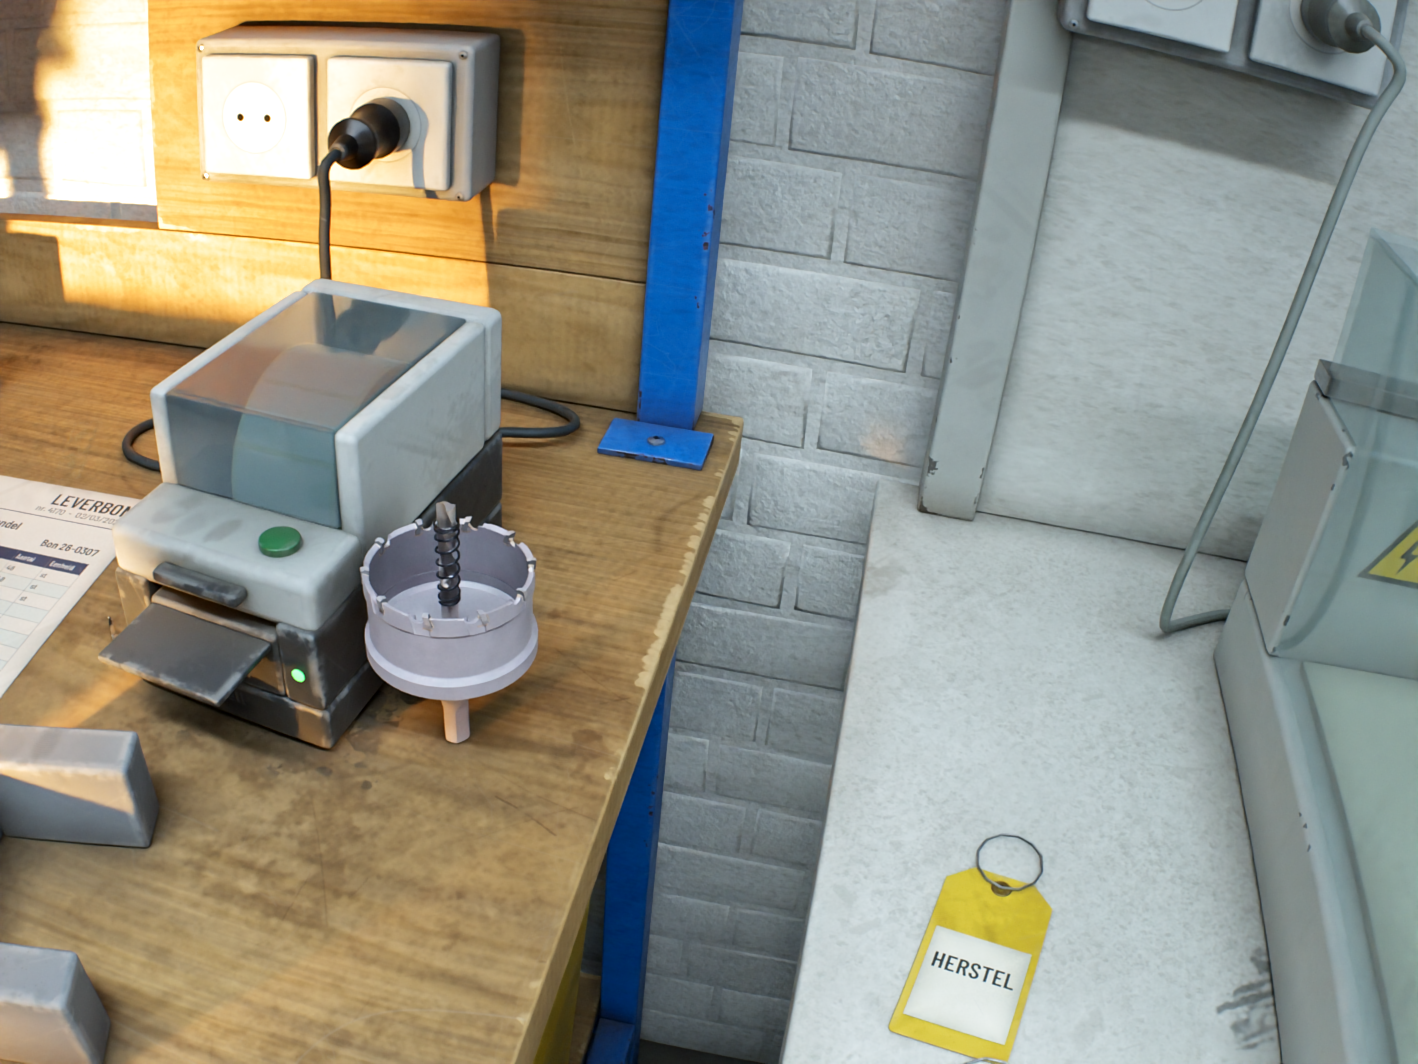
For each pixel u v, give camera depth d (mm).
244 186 808
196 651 506
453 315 616
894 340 850
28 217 863
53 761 455
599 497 759
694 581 736
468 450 627
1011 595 761
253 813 513
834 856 567
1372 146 642
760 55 760
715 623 1016
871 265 825
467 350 595
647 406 829
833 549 957
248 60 690
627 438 814
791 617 1001
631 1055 1248
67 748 463
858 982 505
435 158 708
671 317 790
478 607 550
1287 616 603
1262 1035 479
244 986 434
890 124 767
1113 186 698
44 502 698
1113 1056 472
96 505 701
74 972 373
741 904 1209
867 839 578
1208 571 805
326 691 529
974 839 582
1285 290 707
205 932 453
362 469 517
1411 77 610
